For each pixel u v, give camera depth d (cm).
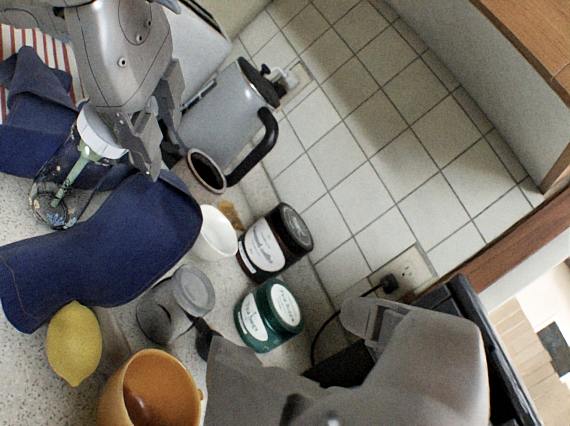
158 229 44.6
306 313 74.4
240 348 14.6
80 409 29.1
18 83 38.8
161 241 44.3
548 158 44.0
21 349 27.5
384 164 71.5
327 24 82.7
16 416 24.2
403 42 72.2
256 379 11.3
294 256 64.9
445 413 6.4
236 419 11.4
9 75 41.8
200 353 45.1
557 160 41.2
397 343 10.7
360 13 78.5
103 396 27.3
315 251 76.9
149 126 27.0
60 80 48.6
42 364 28.5
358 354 50.4
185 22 64.7
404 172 69.1
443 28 53.2
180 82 31.0
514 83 40.8
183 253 44.4
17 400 24.9
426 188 66.5
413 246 66.6
